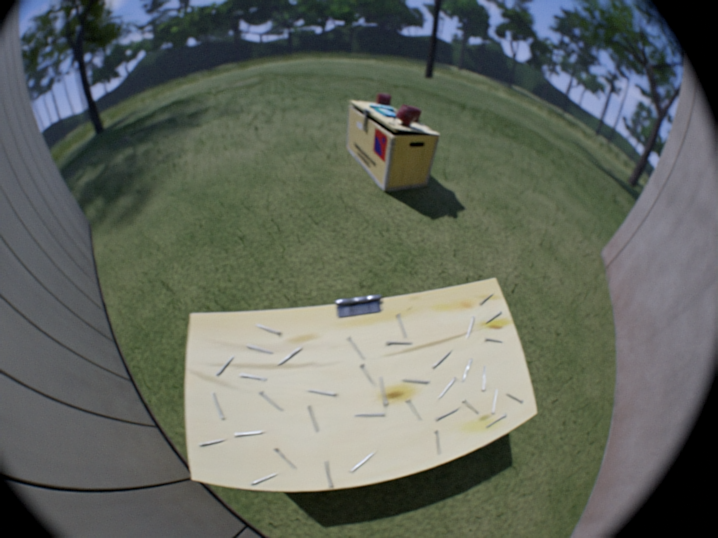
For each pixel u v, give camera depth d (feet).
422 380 1.016
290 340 1.143
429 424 0.877
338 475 0.740
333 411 0.937
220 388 0.967
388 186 4.071
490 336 1.129
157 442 1.217
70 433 0.417
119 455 0.675
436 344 1.125
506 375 0.979
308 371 1.052
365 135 4.233
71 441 0.377
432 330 1.173
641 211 1.700
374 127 3.787
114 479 0.444
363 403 0.960
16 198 0.788
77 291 1.716
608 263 2.700
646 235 1.507
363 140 4.388
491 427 0.815
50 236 1.500
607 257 2.789
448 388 0.980
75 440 0.415
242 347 1.106
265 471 0.733
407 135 3.398
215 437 0.808
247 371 1.034
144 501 0.476
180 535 0.394
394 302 1.274
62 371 0.733
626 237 2.176
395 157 3.642
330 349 1.121
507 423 0.808
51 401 0.438
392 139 3.366
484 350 1.083
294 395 0.978
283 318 1.212
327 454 0.807
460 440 0.802
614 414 0.928
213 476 0.672
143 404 1.603
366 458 0.786
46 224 1.466
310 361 1.082
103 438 0.671
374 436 0.860
